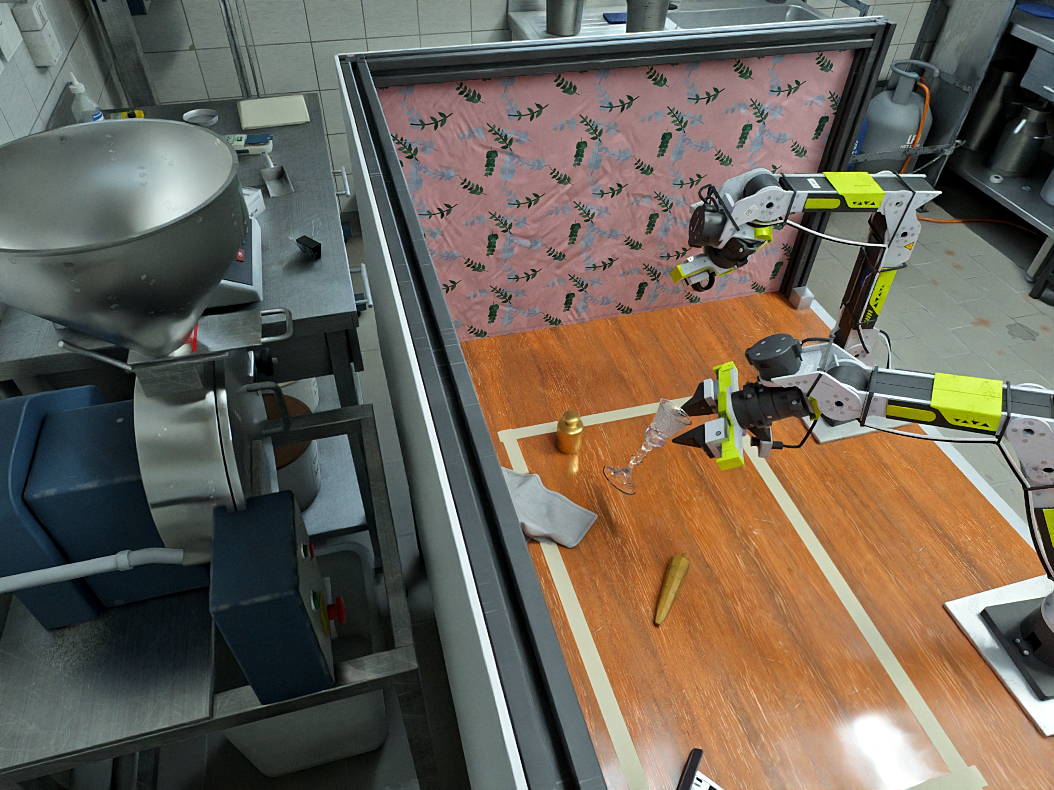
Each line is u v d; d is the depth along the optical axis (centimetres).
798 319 166.8
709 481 131.2
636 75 127.7
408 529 208.6
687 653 107.3
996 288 304.1
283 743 147.6
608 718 100.1
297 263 149.9
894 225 115.8
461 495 50.6
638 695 102.5
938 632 110.7
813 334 162.9
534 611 44.3
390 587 116.2
